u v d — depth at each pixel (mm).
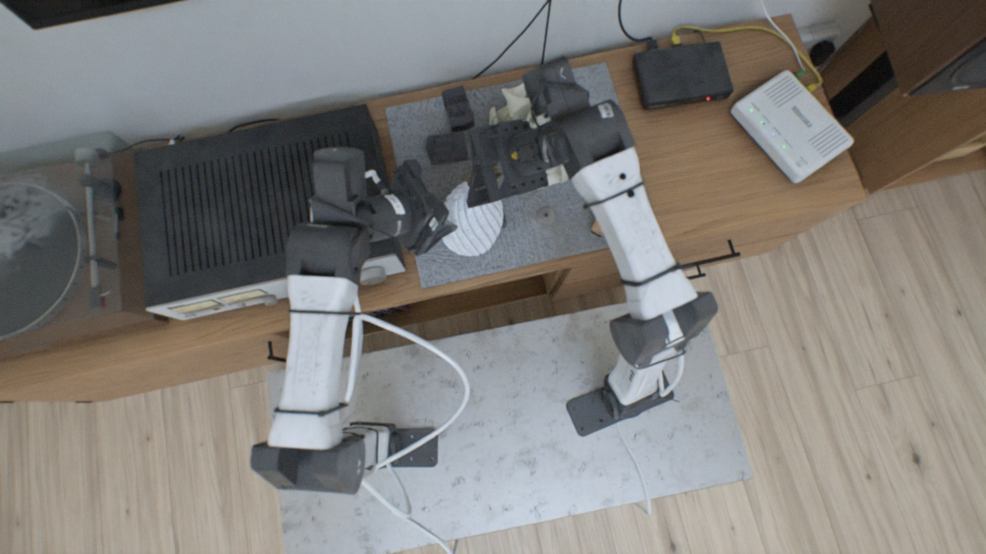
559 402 986
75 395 1161
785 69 1078
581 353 1005
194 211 901
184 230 894
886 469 1395
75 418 1453
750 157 1036
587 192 578
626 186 555
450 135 1014
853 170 1027
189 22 885
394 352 1011
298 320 546
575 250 996
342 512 948
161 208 903
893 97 1315
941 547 1351
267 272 875
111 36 877
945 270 1511
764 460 1404
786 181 1024
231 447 1430
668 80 1038
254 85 1071
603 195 556
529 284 1365
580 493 950
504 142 690
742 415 1430
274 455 520
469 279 989
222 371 1285
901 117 1306
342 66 1075
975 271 1509
